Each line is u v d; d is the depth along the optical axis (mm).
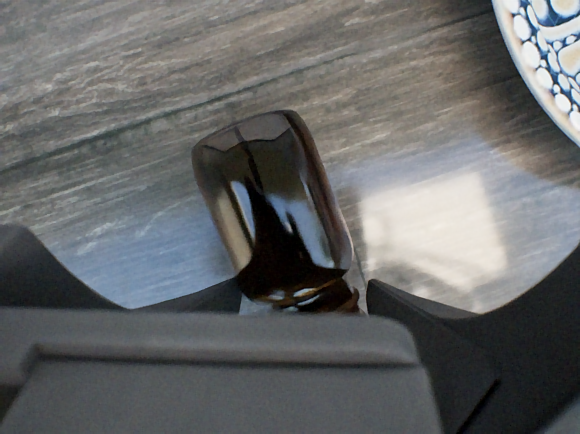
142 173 165
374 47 158
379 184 164
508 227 165
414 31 157
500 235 165
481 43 157
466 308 169
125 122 163
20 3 159
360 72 159
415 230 166
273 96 161
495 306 168
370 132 162
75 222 168
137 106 163
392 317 109
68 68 162
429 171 163
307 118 162
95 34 160
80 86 162
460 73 159
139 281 170
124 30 160
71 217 168
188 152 164
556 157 161
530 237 165
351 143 162
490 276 167
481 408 60
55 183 167
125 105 163
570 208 163
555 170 162
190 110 162
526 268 166
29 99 163
